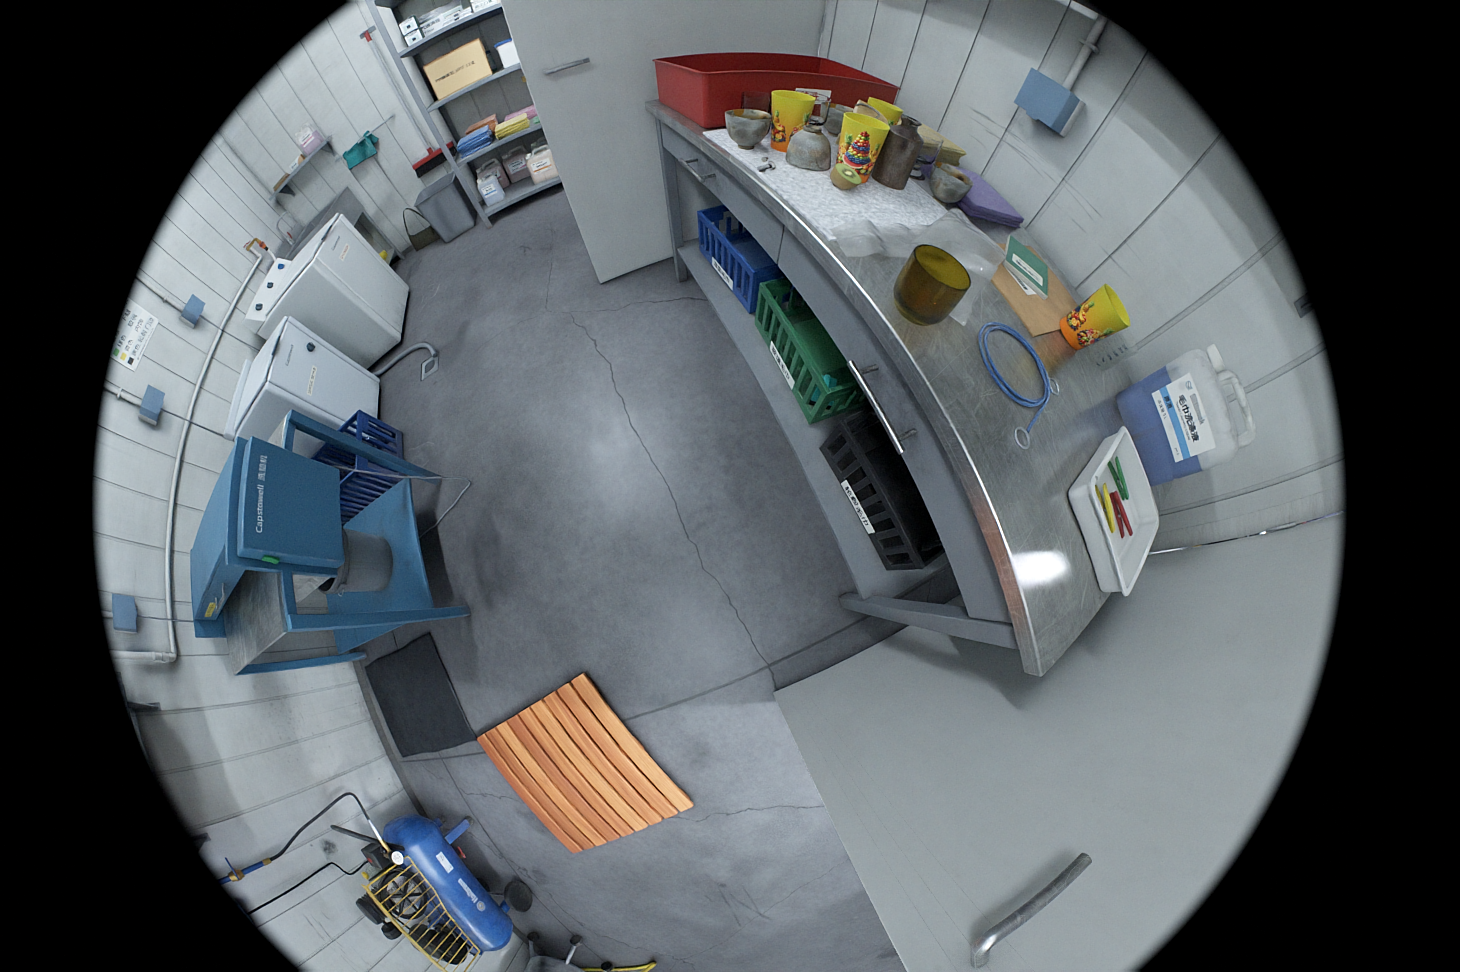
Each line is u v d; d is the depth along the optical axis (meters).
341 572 0.677
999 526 0.311
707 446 1.188
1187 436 0.203
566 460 1.181
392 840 0.490
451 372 1.271
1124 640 0.312
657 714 1.017
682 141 0.575
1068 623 0.285
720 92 0.381
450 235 1.467
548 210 1.503
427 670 1.012
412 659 1.016
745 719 1.015
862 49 0.366
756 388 1.231
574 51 0.335
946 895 0.156
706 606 1.088
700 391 1.229
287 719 0.455
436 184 1.171
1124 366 0.383
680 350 1.264
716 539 1.129
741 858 0.890
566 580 1.101
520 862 0.843
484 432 1.207
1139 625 0.303
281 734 0.388
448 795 0.899
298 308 0.645
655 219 1.124
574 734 0.960
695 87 0.379
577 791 0.922
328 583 0.703
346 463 1.092
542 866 0.848
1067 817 0.147
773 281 0.865
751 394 1.226
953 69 0.248
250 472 0.283
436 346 1.309
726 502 1.151
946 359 0.349
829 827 0.915
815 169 0.420
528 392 1.238
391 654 1.013
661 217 1.125
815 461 0.970
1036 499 0.316
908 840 0.269
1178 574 0.285
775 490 1.159
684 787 0.962
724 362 1.253
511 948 0.554
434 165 1.030
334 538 0.531
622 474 1.170
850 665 0.978
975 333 0.360
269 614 0.326
